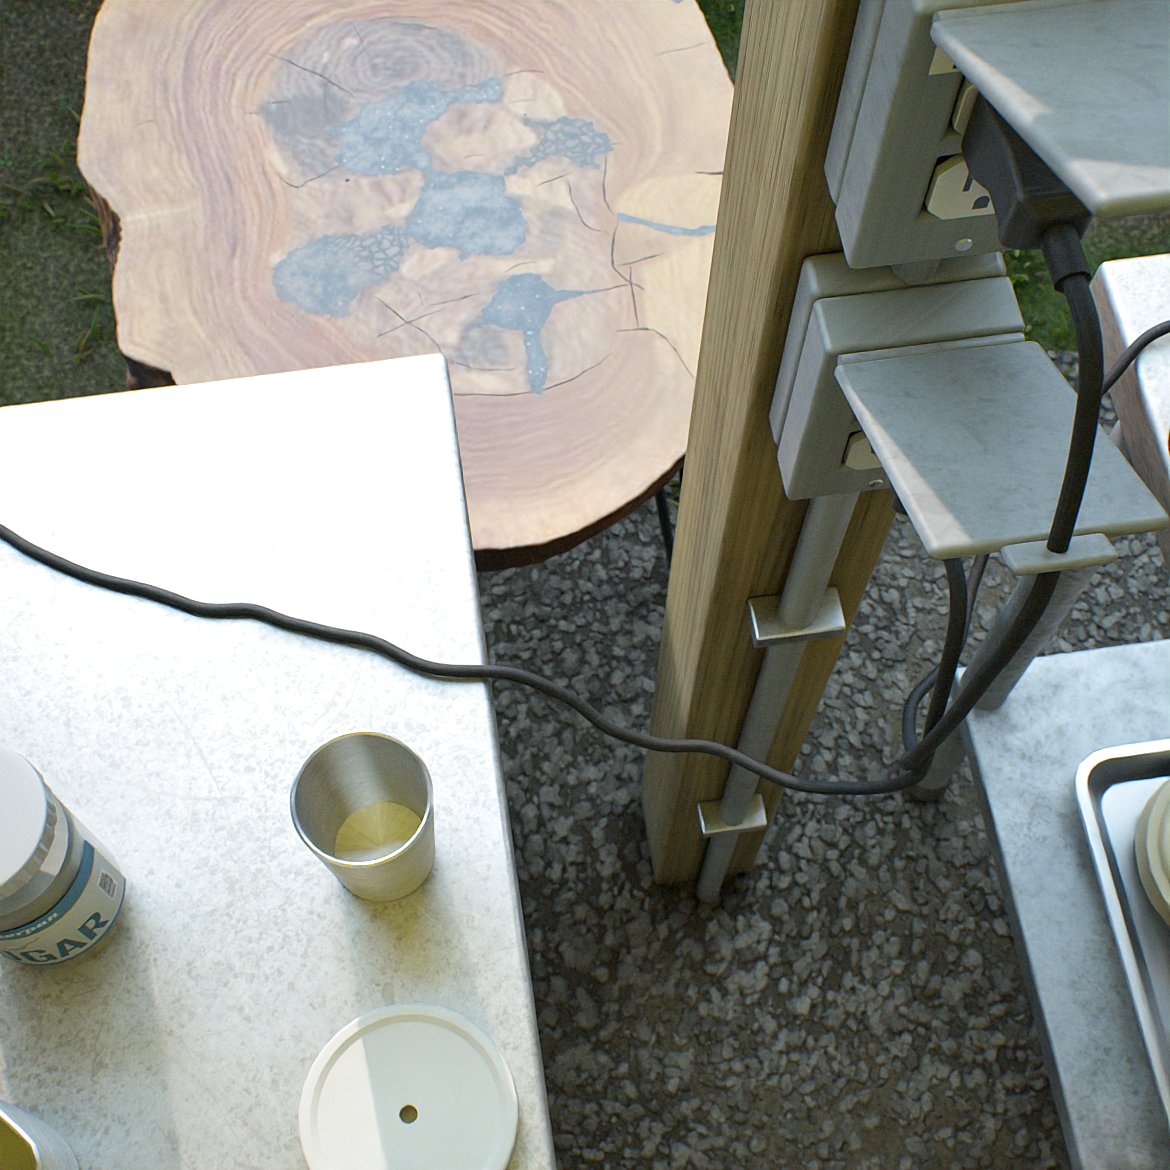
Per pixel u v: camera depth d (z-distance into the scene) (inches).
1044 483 20.12
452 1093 28.14
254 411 34.16
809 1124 55.97
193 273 46.48
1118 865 49.63
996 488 20.11
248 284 46.32
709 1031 57.25
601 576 64.34
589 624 63.52
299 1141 28.28
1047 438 20.92
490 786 30.84
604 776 61.03
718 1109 56.19
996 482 20.21
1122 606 63.70
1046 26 16.32
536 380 44.99
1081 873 49.61
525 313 45.87
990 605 63.75
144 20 50.26
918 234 20.80
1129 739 51.33
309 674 31.78
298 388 34.38
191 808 30.70
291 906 29.94
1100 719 51.60
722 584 34.82
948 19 16.85
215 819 30.61
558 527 43.18
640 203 47.38
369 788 29.73
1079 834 50.10
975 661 50.03
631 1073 56.69
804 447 25.77
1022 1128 55.88
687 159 48.01
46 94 74.37
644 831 60.17
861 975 58.00
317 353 45.39
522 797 60.72
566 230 47.01
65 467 33.65
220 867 30.24
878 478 27.12
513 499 43.52
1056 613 44.58
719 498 32.56
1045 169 17.81
